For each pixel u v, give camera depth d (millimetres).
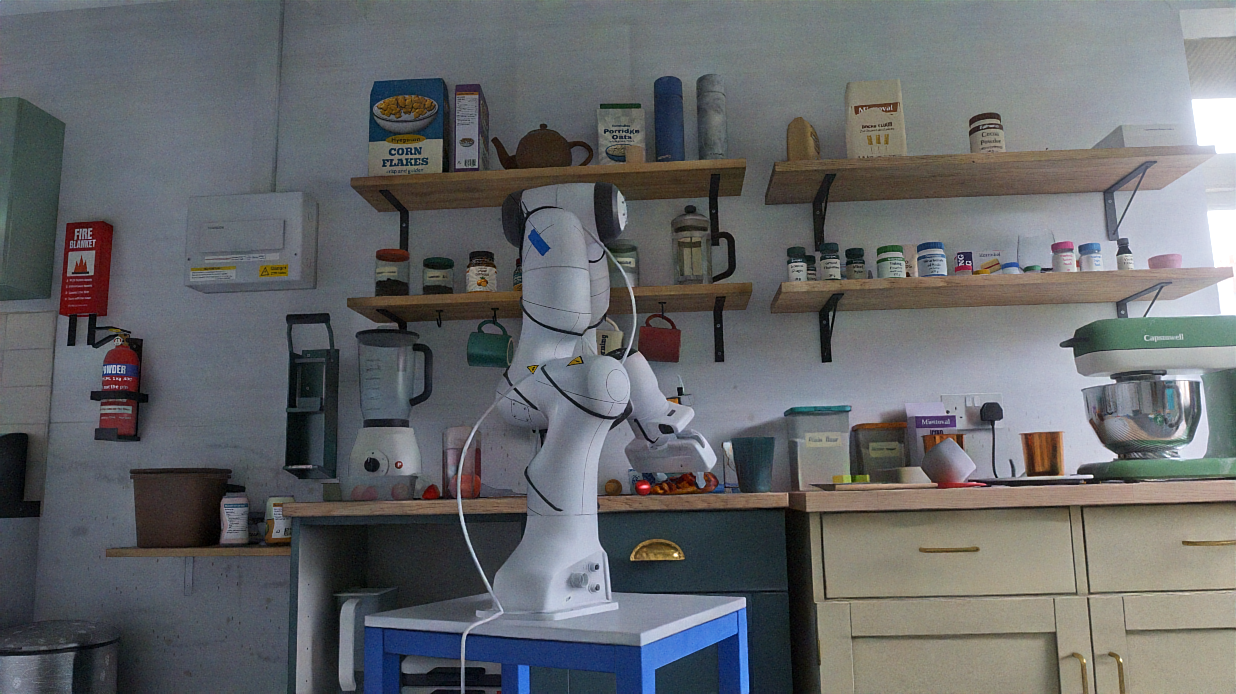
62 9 2449
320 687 1820
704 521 1676
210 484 2038
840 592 1601
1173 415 1646
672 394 2152
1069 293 1995
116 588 2184
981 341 2114
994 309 2124
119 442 2241
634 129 2142
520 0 2342
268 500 1988
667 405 1712
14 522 2135
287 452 2123
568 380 1317
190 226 2203
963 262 2085
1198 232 2114
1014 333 2111
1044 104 2191
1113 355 1711
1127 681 1523
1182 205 2126
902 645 1569
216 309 2276
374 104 2181
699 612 1251
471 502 1701
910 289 1923
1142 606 1540
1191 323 1708
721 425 2132
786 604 1641
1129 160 1933
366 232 2276
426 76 2330
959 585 1586
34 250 2260
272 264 2171
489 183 2085
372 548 2129
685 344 2168
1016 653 1552
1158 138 1950
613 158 2124
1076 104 2185
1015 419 2081
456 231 2257
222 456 2215
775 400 2131
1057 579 1575
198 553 1943
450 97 2315
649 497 1677
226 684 2127
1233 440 1688
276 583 2156
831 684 1561
